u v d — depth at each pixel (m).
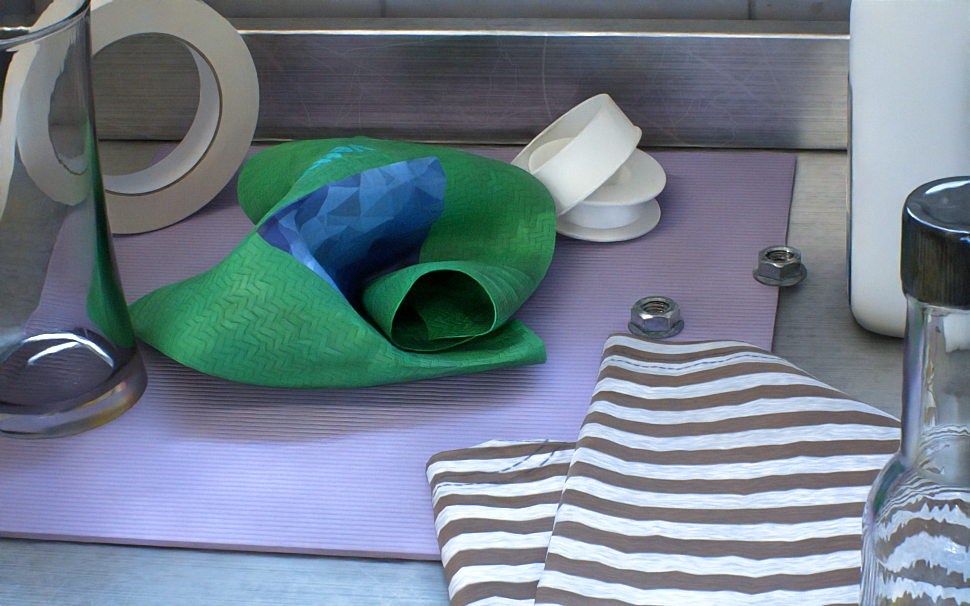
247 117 0.896
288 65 0.951
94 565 0.705
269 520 0.715
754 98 0.921
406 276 0.774
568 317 0.815
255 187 0.842
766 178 0.902
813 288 0.828
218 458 0.749
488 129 0.949
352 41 0.941
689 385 0.749
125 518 0.721
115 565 0.704
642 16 0.947
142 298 0.820
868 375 0.773
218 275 0.765
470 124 0.949
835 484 0.687
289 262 0.761
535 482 0.718
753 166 0.912
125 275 0.866
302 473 0.738
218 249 0.880
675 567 0.667
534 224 0.838
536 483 0.718
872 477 0.687
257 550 0.705
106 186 0.884
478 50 0.933
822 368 0.779
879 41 0.742
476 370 0.766
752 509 0.686
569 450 0.734
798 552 0.666
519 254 0.829
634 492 0.699
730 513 0.686
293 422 0.766
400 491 0.725
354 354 0.756
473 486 0.713
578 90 0.933
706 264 0.843
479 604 0.659
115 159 0.966
